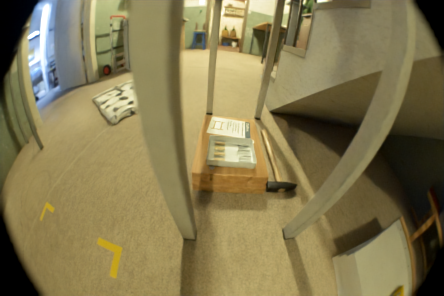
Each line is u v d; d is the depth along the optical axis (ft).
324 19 0.845
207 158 1.269
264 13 8.925
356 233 0.956
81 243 0.616
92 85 3.479
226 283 0.723
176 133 0.371
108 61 4.353
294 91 1.637
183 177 0.495
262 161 1.348
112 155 1.403
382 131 0.332
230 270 0.797
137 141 1.638
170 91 0.288
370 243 0.607
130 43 0.206
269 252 0.909
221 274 0.770
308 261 0.831
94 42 3.050
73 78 3.414
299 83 1.505
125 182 1.188
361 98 0.945
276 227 1.069
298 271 0.778
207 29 9.957
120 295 0.469
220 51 10.639
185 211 0.613
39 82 5.013
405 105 0.572
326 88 1.029
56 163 1.061
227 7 15.036
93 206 0.907
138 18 0.176
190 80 3.582
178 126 0.384
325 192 0.635
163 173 0.447
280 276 0.761
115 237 0.792
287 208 1.210
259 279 0.751
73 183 0.984
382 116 0.312
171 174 0.449
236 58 7.907
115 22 3.708
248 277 0.763
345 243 0.900
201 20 9.408
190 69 4.593
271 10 8.676
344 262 0.653
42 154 1.041
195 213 1.102
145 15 0.175
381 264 0.425
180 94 0.365
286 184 1.323
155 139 0.361
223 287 0.699
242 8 14.935
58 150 1.226
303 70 1.393
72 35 2.209
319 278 0.703
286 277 0.751
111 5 2.858
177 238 0.924
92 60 3.342
